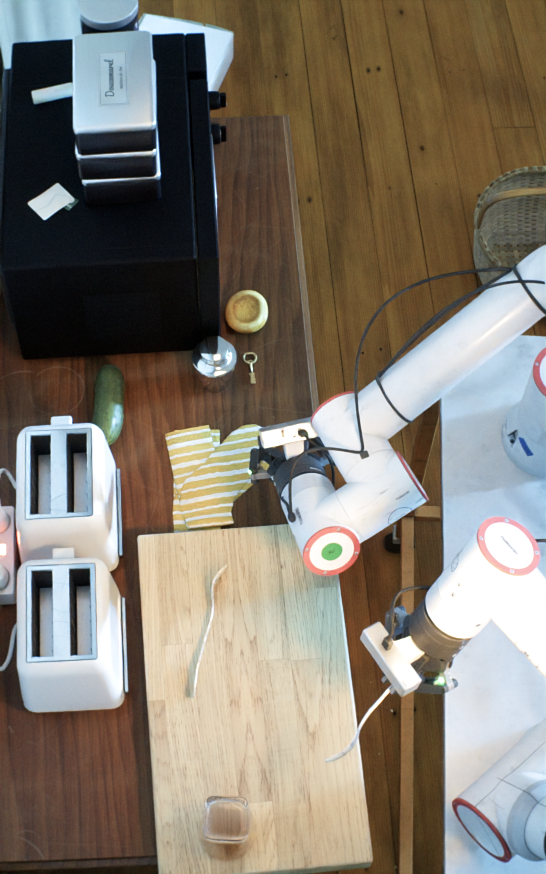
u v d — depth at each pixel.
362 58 3.982
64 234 2.133
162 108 2.260
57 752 2.024
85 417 2.295
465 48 4.013
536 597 1.547
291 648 2.064
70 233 2.134
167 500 2.226
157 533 2.198
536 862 2.021
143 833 1.969
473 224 3.700
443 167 3.791
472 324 1.868
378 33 4.033
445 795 2.071
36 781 2.002
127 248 2.123
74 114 2.007
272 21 4.046
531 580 1.557
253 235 2.478
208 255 2.121
